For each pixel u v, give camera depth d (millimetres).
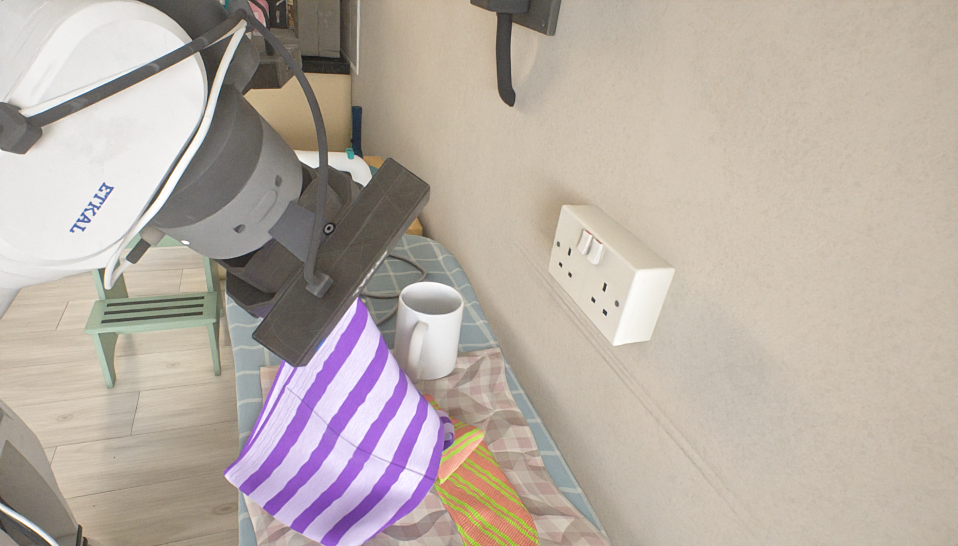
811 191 370
